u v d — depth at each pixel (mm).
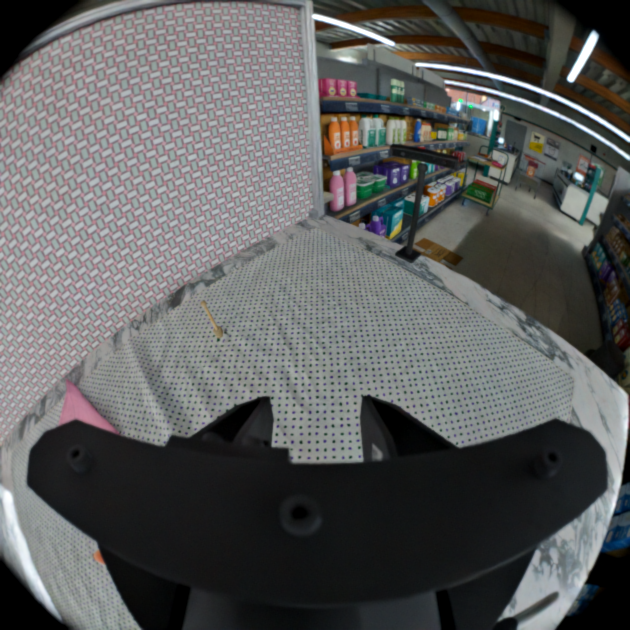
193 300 622
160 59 258
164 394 430
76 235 363
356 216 1689
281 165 692
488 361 448
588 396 335
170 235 564
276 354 496
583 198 2990
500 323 515
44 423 344
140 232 495
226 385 451
